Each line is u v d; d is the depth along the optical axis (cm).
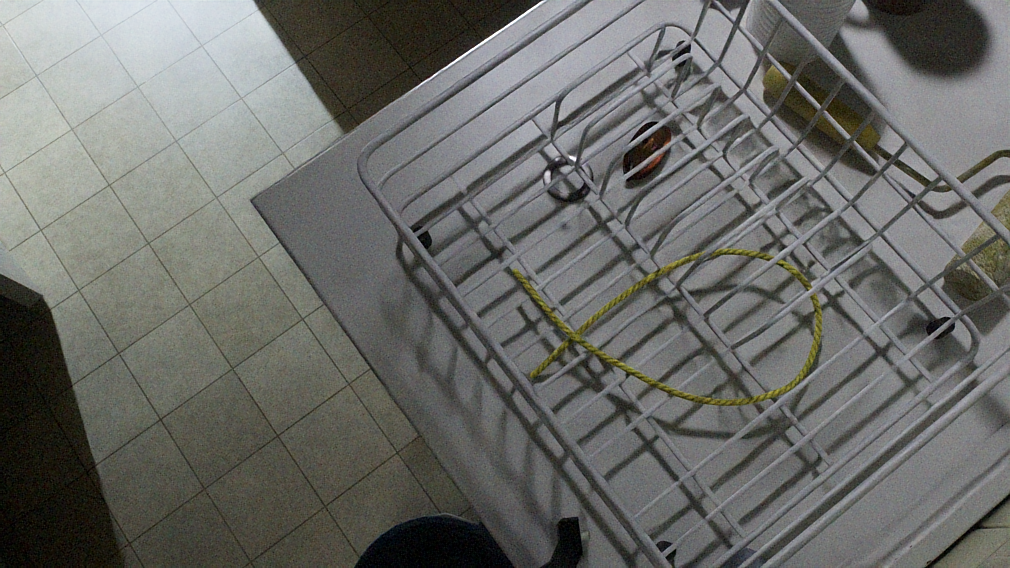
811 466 60.7
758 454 61.1
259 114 168.3
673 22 68.4
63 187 165.6
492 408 62.8
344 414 150.9
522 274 65.6
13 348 156.8
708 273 65.0
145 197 164.3
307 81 169.9
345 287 65.9
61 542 146.7
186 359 154.9
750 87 69.2
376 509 146.1
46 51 174.3
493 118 69.4
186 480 148.8
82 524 147.5
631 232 64.0
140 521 147.2
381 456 148.6
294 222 67.5
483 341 56.8
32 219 163.9
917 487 60.0
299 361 154.0
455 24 172.2
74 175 166.2
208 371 154.1
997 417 61.1
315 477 148.1
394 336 64.6
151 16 175.6
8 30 176.1
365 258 66.4
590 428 62.1
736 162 67.4
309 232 67.2
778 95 67.2
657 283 64.9
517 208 64.6
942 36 69.8
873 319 61.4
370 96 168.4
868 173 66.7
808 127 62.4
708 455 61.2
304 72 170.5
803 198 66.4
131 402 153.1
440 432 62.4
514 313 64.7
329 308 65.5
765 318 63.8
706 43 70.5
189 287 158.8
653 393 62.6
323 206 67.8
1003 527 49.6
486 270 65.8
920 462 60.5
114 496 148.6
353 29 172.8
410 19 172.9
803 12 63.1
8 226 163.7
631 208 60.5
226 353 154.9
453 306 65.1
